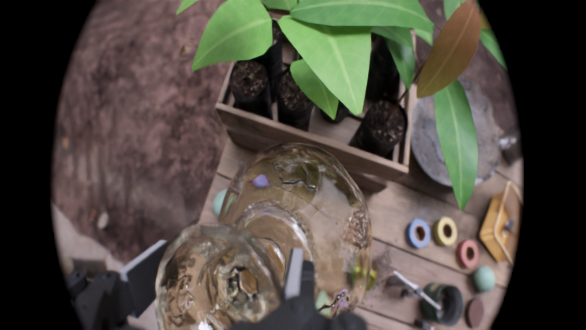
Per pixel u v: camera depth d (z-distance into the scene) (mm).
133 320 1217
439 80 219
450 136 230
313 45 191
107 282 85
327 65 189
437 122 233
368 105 631
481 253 549
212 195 591
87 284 88
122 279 96
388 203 586
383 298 528
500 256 505
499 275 531
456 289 471
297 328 67
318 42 194
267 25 263
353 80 189
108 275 88
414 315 516
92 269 1151
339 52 194
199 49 278
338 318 69
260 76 448
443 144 229
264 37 256
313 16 197
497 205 528
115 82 1632
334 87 187
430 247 556
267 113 515
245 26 265
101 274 87
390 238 563
